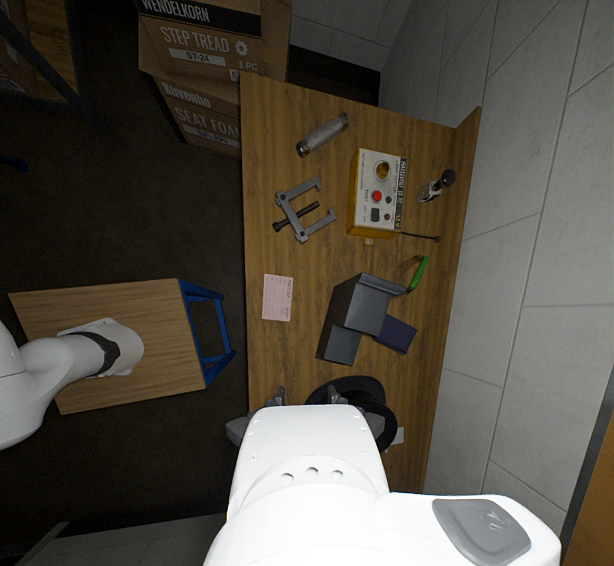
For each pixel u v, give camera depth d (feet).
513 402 1.644
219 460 4.796
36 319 1.989
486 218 1.849
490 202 1.815
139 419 4.269
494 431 1.787
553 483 1.408
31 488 4.101
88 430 4.113
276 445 0.430
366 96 4.001
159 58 2.503
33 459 4.012
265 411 0.603
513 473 1.645
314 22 3.094
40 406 1.277
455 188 2.052
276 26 2.671
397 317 2.310
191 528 4.351
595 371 1.222
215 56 2.393
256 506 0.240
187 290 2.398
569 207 1.328
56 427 3.989
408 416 2.604
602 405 1.158
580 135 1.279
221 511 4.729
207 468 4.773
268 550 0.187
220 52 2.359
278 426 0.505
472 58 1.976
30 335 2.003
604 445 1.148
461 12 2.091
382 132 1.918
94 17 3.075
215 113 2.917
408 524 0.223
